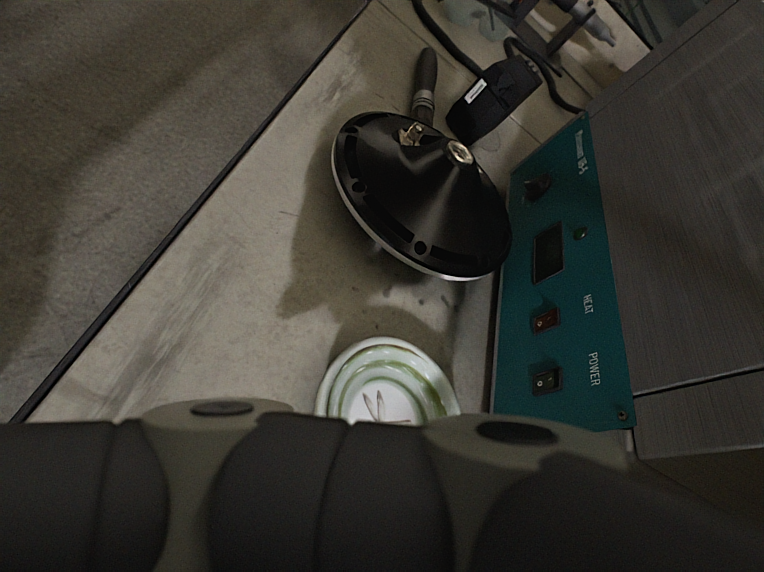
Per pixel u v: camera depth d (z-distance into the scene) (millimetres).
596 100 362
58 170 1058
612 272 241
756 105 218
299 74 1789
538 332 265
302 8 2033
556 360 242
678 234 217
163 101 1332
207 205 238
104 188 1103
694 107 256
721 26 274
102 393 171
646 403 184
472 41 599
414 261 264
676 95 276
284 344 226
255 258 240
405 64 451
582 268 264
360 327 260
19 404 821
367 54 415
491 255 308
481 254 290
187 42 1504
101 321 184
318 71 355
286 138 298
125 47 1342
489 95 406
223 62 1562
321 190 294
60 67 1185
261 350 217
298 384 221
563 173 344
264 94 1611
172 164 1249
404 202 269
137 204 1134
